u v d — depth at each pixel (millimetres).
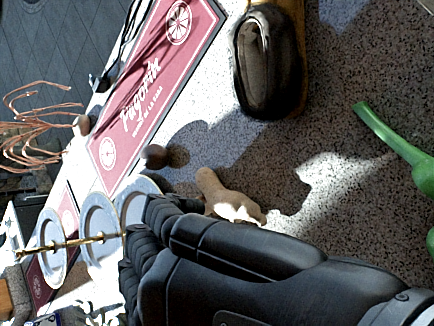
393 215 539
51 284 825
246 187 733
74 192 1278
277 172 679
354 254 583
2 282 1659
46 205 1459
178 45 850
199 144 823
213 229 155
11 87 4610
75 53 3349
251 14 587
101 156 1125
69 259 1321
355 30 566
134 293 185
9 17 4541
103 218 888
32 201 2231
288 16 577
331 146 602
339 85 588
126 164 1028
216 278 149
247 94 608
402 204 530
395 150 504
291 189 660
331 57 595
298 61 577
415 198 518
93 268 921
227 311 140
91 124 1169
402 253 533
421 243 515
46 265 848
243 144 733
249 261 143
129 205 1013
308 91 627
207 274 151
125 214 1028
